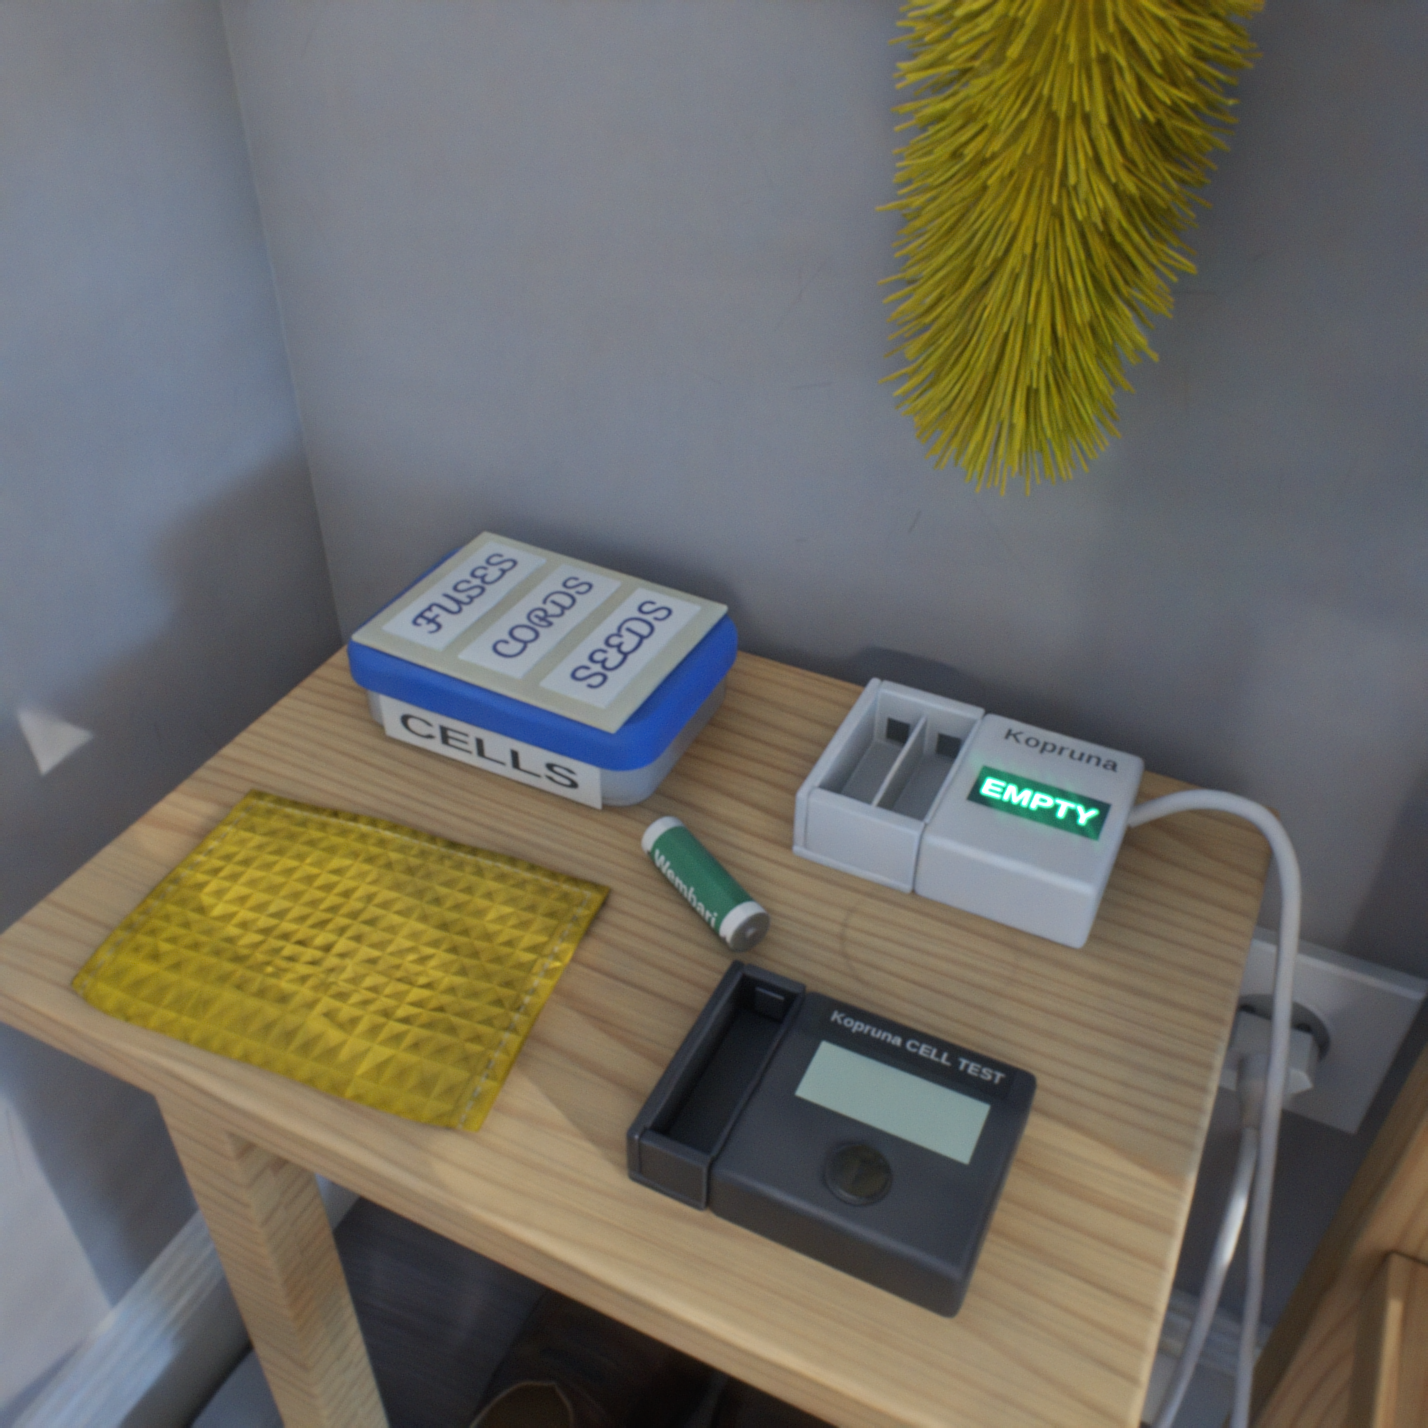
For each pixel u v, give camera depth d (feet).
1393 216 1.196
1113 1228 1.093
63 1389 2.030
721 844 1.426
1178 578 1.478
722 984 1.196
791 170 1.409
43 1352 1.990
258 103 1.652
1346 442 1.321
